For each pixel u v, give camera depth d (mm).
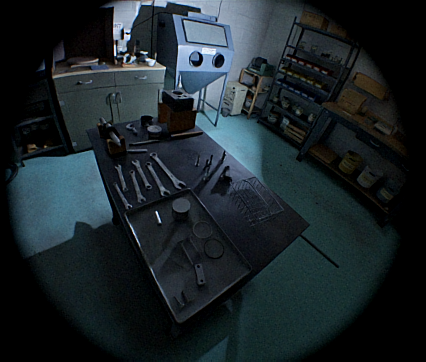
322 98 2642
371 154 2329
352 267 1510
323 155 2475
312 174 2493
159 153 839
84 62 1494
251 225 637
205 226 599
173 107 904
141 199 633
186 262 503
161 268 478
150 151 838
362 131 1874
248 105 3489
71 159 1850
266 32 2947
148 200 636
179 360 882
